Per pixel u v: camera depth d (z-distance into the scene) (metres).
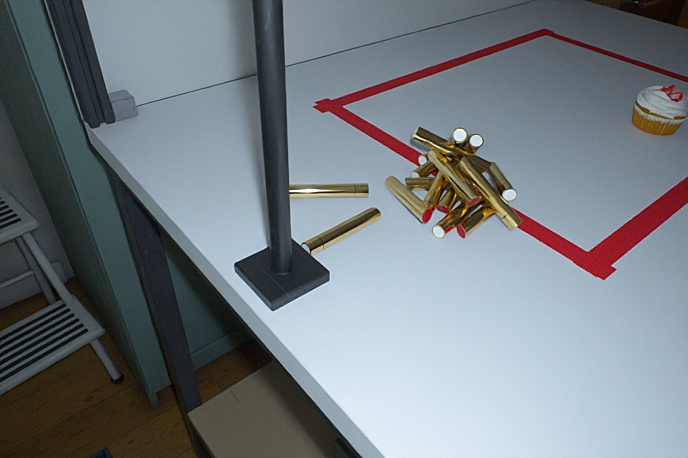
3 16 0.711
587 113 0.720
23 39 0.676
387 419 0.346
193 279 1.111
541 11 1.090
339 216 0.515
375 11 0.864
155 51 0.658
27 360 1.107
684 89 0.800
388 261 0.467
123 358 1.390
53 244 1.517
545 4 1.132
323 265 0.459
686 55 0.919
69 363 1.371
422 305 0.427
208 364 1.387
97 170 0.835
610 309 0.433
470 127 0.673
